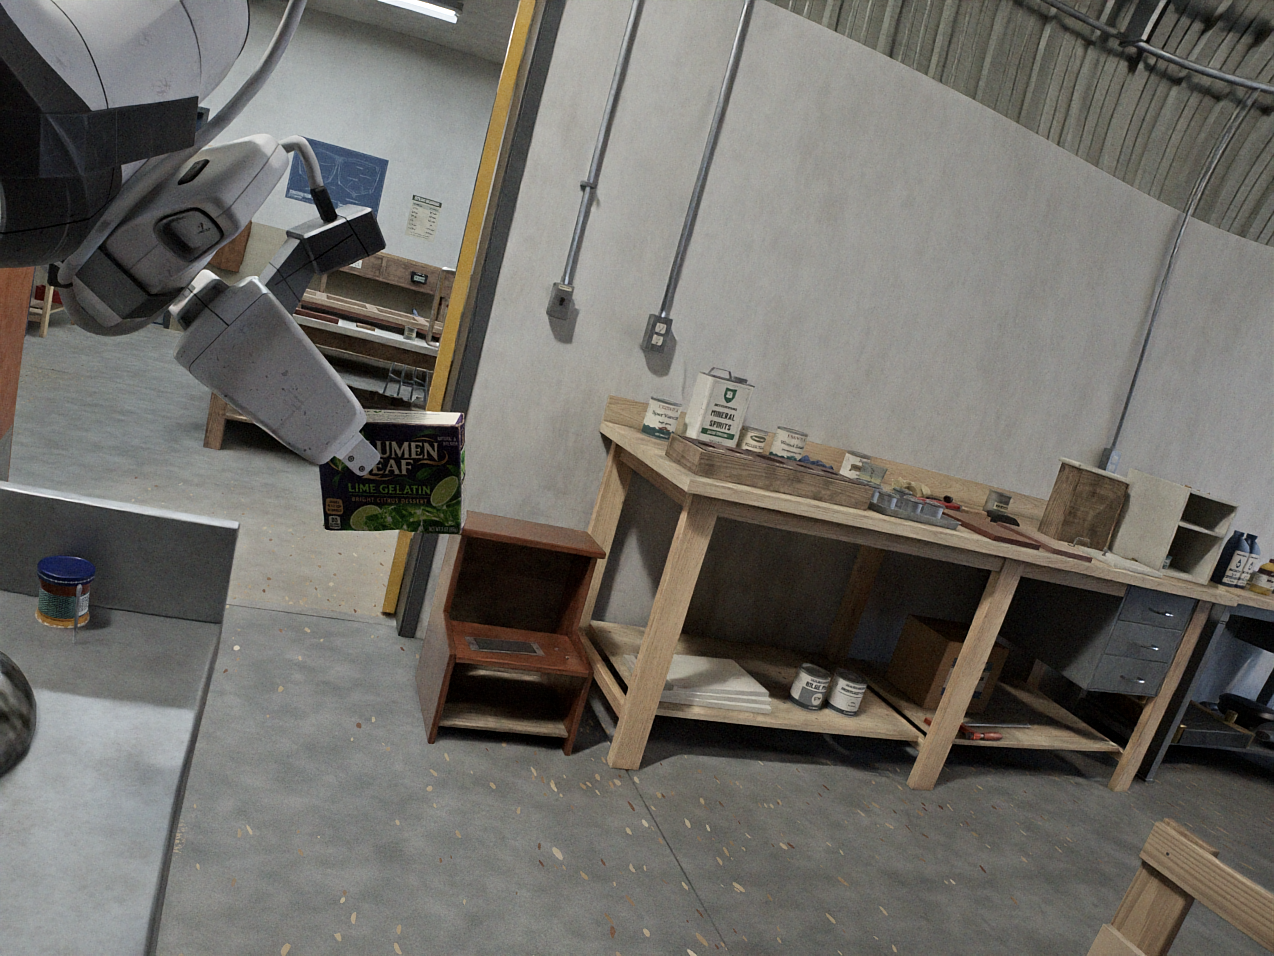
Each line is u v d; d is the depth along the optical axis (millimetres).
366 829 1869
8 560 663
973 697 3073
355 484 509
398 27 7722
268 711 2221
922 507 2624
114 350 6433
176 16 296
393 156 8236
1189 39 3018
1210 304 3399
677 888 1949
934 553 2477
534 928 1704
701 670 2678
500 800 2109
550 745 2431
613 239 2663
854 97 2724
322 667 2526
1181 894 1147
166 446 4319
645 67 2532
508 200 2540
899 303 2990
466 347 2643
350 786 2004
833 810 2486
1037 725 3131
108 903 398
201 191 364
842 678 2748
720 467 2212
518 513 2853
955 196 2924
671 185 2660
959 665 2654
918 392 3120
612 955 1682
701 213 2711
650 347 2746
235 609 2745
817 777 2667
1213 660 4117
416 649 2806
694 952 1748
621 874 1948
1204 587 2884
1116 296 3244
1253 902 1069
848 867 2204
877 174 2825
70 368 5454
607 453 2872
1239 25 3052
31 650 599
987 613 2596
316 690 2389
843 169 2789
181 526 693
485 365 2676
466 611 2573
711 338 2846
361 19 7700
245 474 4211
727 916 1892
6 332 2703
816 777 2665
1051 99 2943
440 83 8144
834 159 2771
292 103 7859
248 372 378
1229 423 3639
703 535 2251
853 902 2052
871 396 3073
